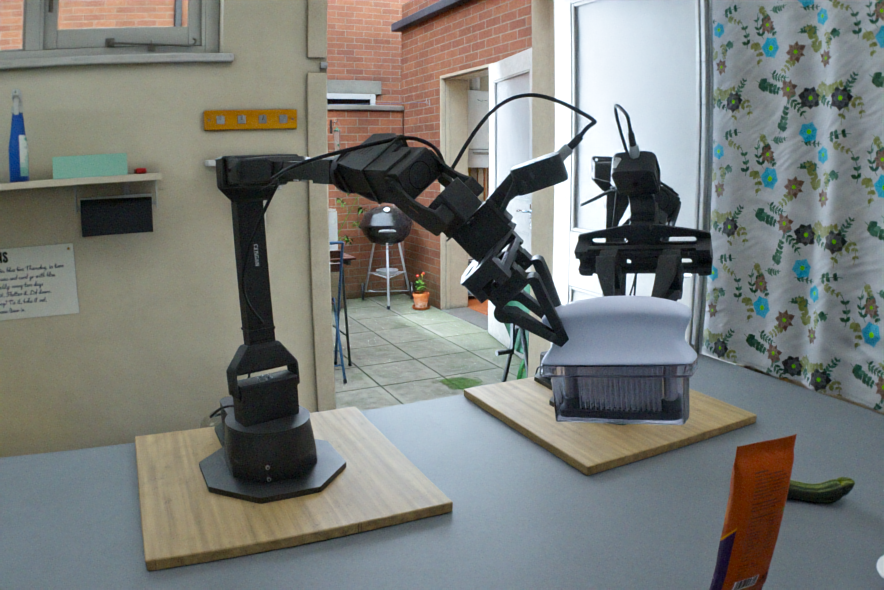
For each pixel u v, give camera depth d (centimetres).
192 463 95.4
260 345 90.8
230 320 204.6
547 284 65.6
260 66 195.1
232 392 90.0
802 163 127.9
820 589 63.8
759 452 59.2
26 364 177.7
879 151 110.7
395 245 658.5
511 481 95.1
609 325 60.2
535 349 279.3
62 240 177.5
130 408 194.3
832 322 123.5
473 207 60.3
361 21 742.1
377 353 463.9
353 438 106.6
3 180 166.7
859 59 111.6
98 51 180.2
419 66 596.8
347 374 417.7
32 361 178.4
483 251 62.2
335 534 79.4
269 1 192.4
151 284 191.7
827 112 119.9
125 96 178.8
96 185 179.6
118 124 179.4
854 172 116.4
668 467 97.6
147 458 96.1
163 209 189.8
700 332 156.1
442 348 476.3
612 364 59.8
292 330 214.3
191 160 191.0
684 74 186.3
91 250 181.9
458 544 78.5
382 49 759.6
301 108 203.2
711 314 154.9
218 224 198.1
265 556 74.8
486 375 416.0
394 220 592.8
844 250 120.1
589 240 74.3
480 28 493.5
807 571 67.5
